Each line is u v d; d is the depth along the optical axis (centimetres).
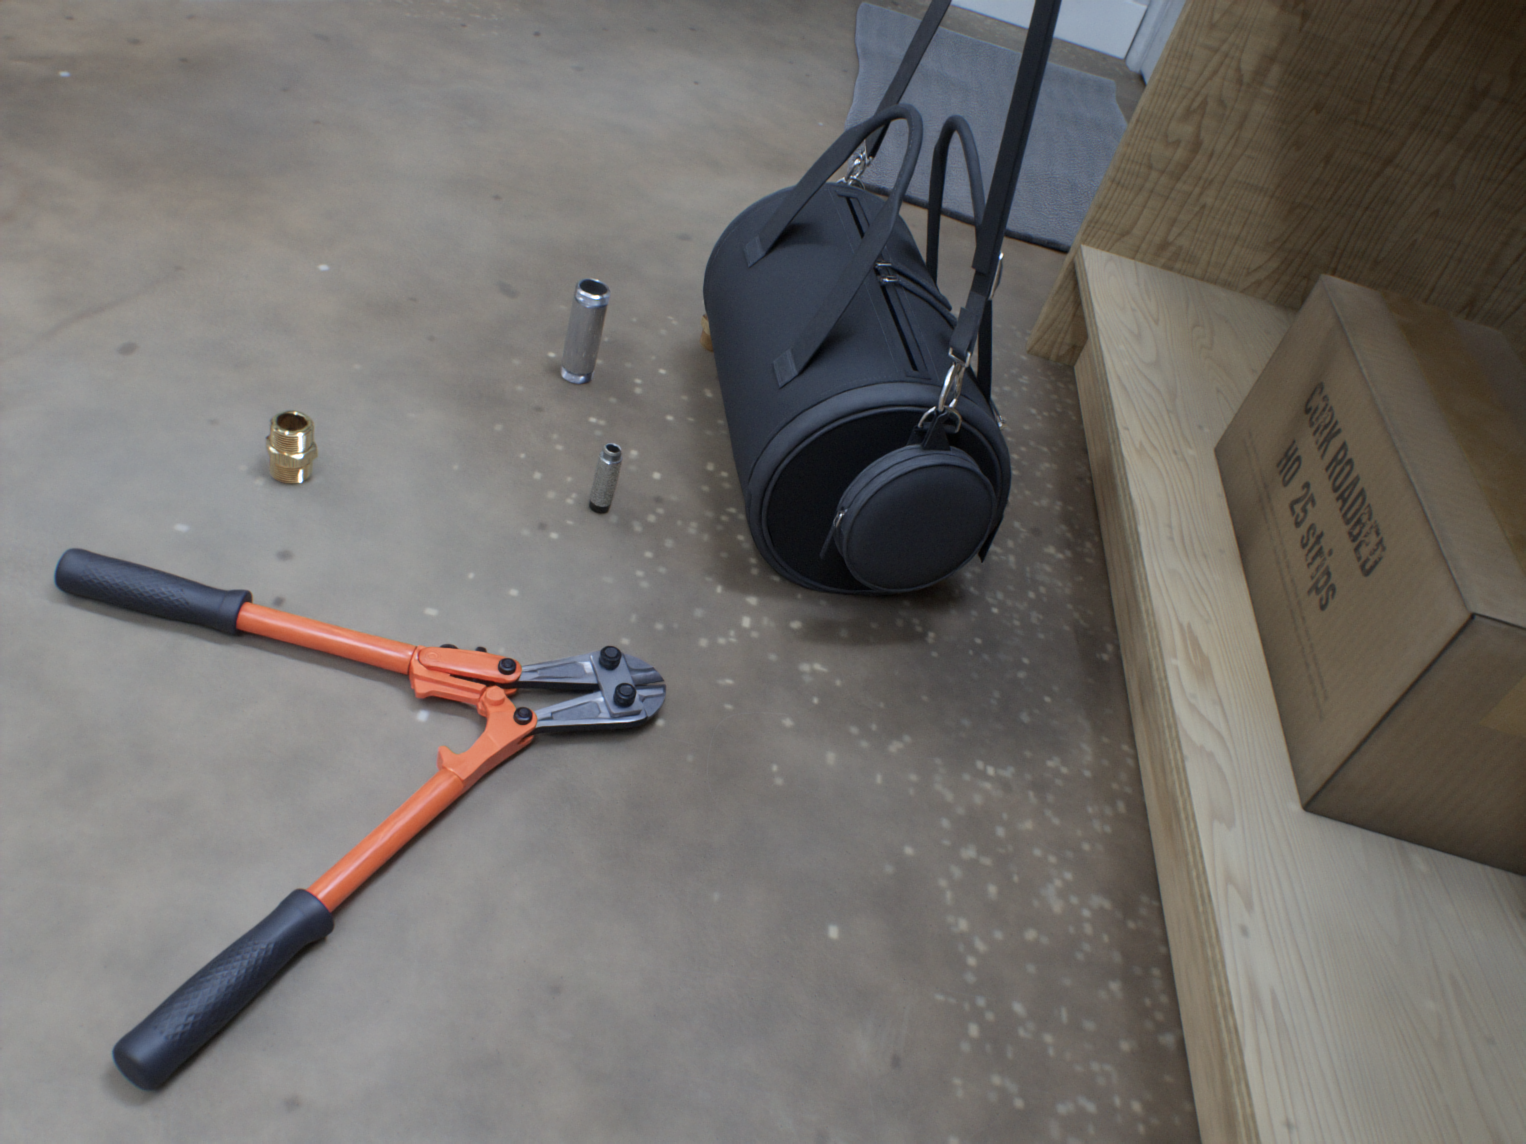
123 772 64.2
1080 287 110.6
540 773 70.8
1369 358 75.0
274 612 71.6
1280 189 109.3
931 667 85.7
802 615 86.1
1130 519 84.4
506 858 66.3
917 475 77.4
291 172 111.3
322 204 108.7
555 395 97.2
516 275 108.4
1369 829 67.0
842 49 172.2
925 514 79.2
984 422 80.2
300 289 98.8
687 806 71.8
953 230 138.4
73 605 71.0
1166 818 77.9
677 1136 57.9
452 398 93.6
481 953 62.0
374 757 68.8
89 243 96.1
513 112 131.6
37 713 65.4
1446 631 59.0
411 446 88.5
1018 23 201.4
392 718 71.0
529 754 71.6
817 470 80.7
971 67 179.4
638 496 90.9
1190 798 65.7
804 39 171.2
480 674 72.3
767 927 67.3
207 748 66.5
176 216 101.7
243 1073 55.1
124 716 66.6
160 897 59.9
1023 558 97.5
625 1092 58.8
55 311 89.2
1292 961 59.2
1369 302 81.5
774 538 84.2
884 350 81.0
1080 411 116.4
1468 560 60.6
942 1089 63.1
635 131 135.9
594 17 157.1
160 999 56.4
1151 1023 69.2
